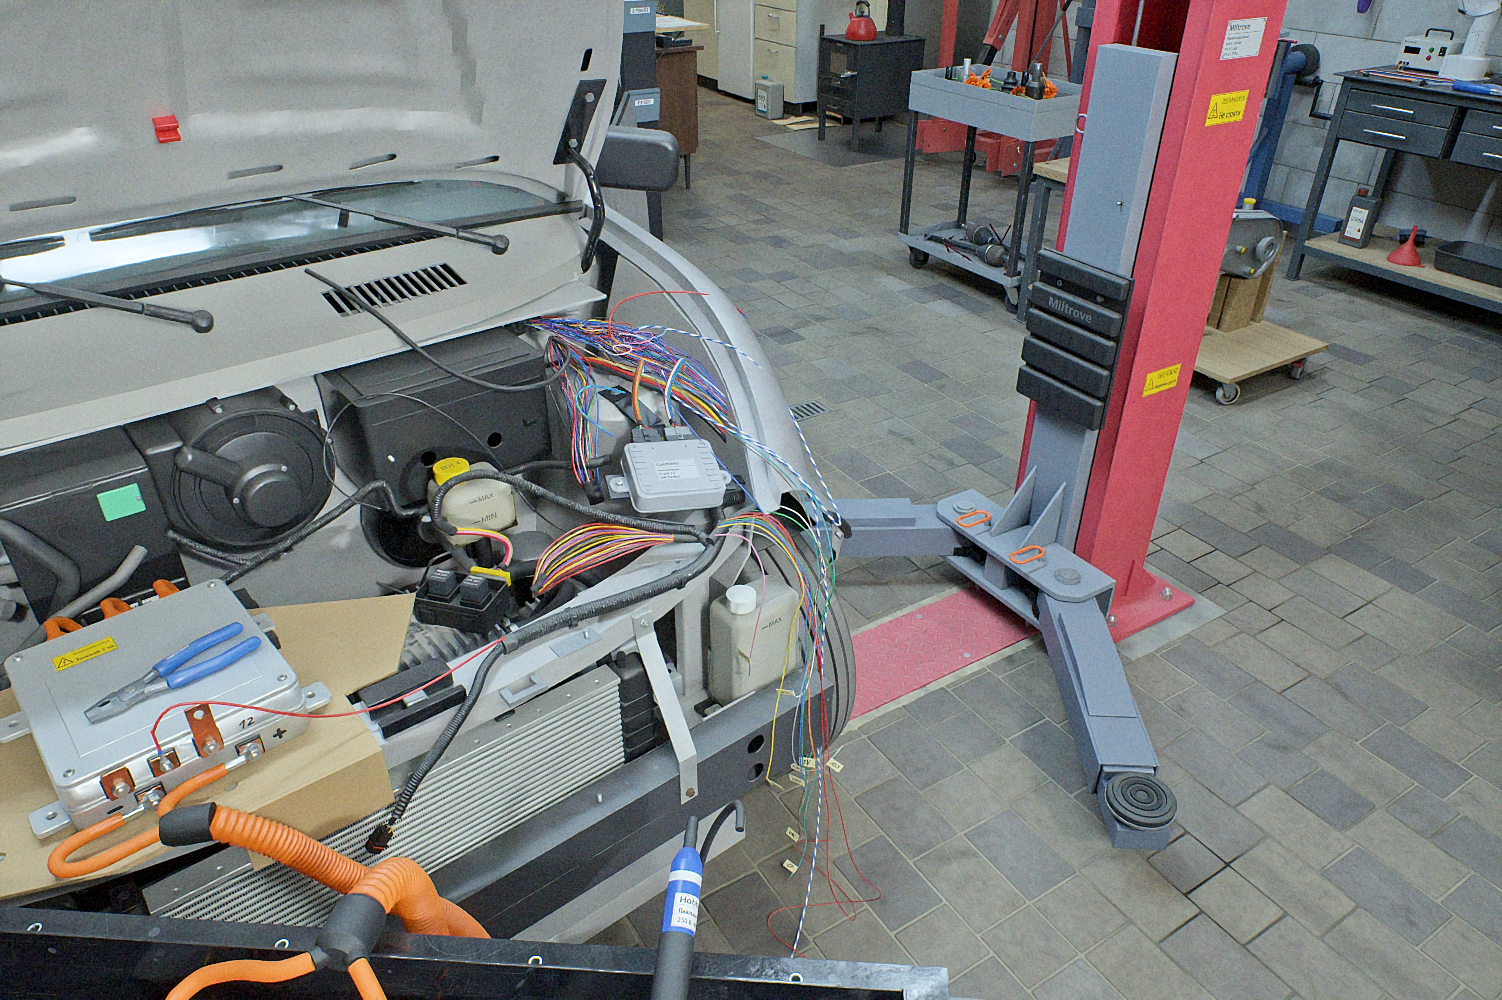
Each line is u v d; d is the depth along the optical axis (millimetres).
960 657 2368
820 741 1565
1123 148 1964
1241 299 3668
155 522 1343
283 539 1420
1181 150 1904
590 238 1749
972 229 4524
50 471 1298
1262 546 2773
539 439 1639
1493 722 2207
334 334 1472
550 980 761
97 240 3080
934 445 3245
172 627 1159
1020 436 3299
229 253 1650
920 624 2470
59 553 1262
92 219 1394
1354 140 4189
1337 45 4684
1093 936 1757
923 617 2493
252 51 1278
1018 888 1839
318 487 1493
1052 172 3762
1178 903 1814
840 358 3818
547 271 1717
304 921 1170
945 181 5972
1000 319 4155
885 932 1761
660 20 4707
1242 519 2888
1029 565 2338
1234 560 2717
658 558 1422
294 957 731
